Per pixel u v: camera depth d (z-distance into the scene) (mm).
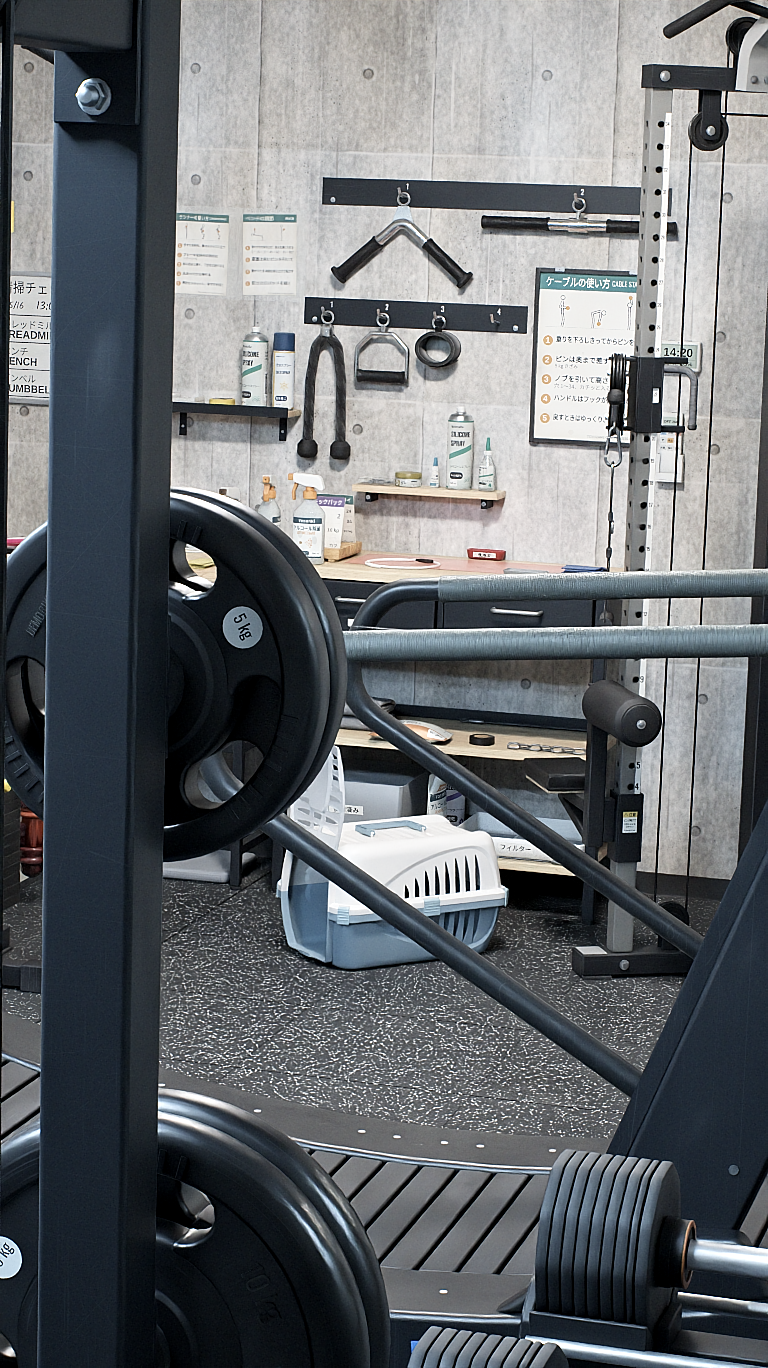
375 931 6786
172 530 2014
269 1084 5918
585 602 7180
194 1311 2102
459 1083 5967
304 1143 4733
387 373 7598
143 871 1982
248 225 7692
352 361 7669
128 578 1928
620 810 6754
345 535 7606
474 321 7556
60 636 1948
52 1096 2001
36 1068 4849
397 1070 6042
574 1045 3951
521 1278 4119
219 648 2020
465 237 7534
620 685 6619
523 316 7518
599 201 7418
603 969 6801
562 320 7481
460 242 7539
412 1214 4437
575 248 7457
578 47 7378
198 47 7661
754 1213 4285
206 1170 2079
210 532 2007
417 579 4628
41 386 7916
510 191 7479
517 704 7680
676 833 7609
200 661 2023
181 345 7796
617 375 6515
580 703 7631
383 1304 2133
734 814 7558
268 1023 6353
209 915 7282
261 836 7696
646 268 6558
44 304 7879
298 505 7770
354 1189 4546
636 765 6751
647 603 6691
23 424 7959
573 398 7503
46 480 7964
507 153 7470
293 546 2055
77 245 1904
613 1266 3111
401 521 7696
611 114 7380
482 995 6632
